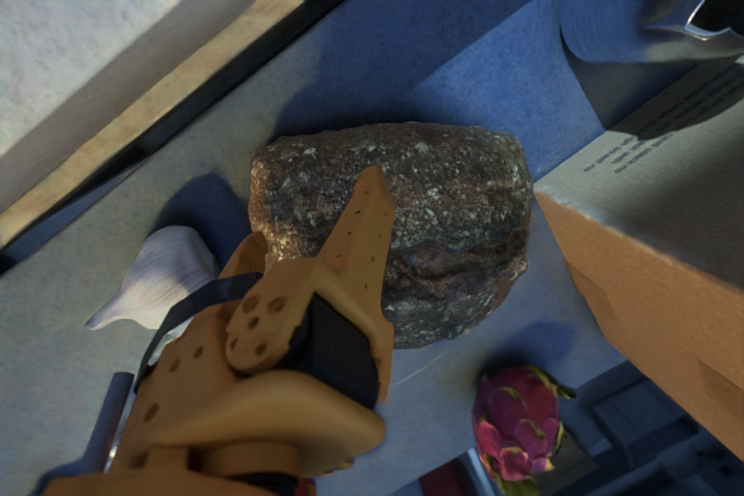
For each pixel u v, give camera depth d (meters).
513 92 0.214
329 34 0.181
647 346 0.250
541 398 0.289
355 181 0.152
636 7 0.150
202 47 0.214
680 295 0.165
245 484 0.067
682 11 0.135
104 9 0.115
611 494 2.989
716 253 0.144
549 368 0.357
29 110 0.124
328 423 0.076
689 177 0.176
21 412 0.257
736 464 3.021
